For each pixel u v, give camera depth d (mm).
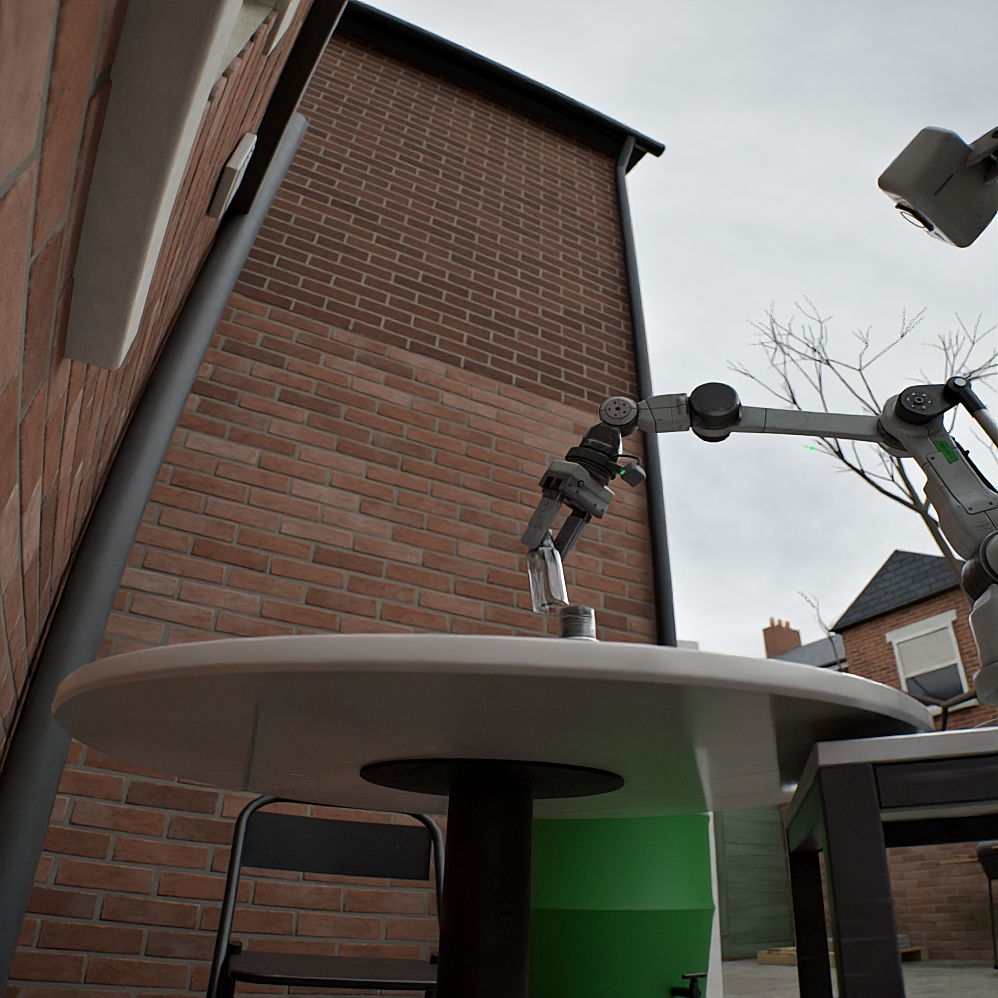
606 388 3331
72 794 1606
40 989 1365
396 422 2663
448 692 381
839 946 344
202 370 2383
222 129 1202
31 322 535
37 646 1476
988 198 529
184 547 2059
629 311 3752
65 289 608
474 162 3823
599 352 3446
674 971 1561
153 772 1722
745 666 369
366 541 2356
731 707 397
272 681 378
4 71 288
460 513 2593
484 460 2767
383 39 4015
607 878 1657
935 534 8210
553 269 3627
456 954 529
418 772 582
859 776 391
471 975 516
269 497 2272
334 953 1688
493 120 4179
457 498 2618
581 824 1749
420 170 3551
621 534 2912
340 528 2339
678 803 768
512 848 578
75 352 709
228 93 1042
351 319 2814
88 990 1406
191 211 1314
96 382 1039
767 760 540
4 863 1184
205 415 2309
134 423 1786
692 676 357
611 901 1623
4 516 700
